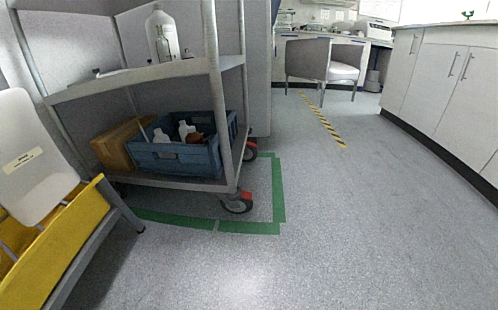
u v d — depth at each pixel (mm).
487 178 431
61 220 223
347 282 345
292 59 1712
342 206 577
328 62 1327
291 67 1776
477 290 201
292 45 1632
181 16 558
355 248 427
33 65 245
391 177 683
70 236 248
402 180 656
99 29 486
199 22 575
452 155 679
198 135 495
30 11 209
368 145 951
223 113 310
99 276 334
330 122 1277
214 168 448
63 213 231
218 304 322
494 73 365
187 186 446
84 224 293
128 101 747
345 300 306
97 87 282
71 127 440
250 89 742
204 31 222
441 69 671
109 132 512
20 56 224
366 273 355
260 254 446
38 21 243
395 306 260
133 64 681
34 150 198
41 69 297
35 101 296
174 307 305
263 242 480
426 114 842
